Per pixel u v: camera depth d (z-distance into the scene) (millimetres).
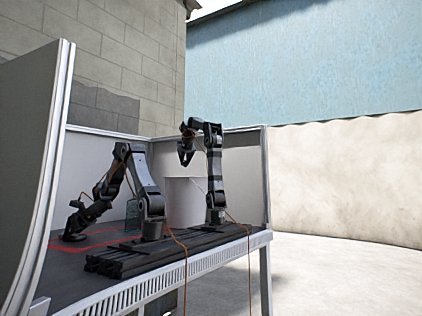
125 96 2242
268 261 1386
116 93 2171
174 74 2805
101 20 2141
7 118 686
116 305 628
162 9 2774
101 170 1703
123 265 697
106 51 2143
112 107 2124
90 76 2000
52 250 1023
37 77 645
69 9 1933
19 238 541
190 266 842
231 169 1640
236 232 1171
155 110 2510
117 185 1178
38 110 611
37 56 665
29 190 563
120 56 2251
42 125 589
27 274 528
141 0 2538
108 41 2171
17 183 594
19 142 629
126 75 2278
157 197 912
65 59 631
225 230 1092
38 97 623
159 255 799
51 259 910
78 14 1984
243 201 1558
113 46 2205
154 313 2248
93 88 2008
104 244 1080
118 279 696
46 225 553
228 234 1115
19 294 521
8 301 512
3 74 748
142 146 1093
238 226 1188
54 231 1407
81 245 1075
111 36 2201
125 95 2243
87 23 2035
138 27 2462
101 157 1713
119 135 1814
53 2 1850
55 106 593
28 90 657
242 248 1114
